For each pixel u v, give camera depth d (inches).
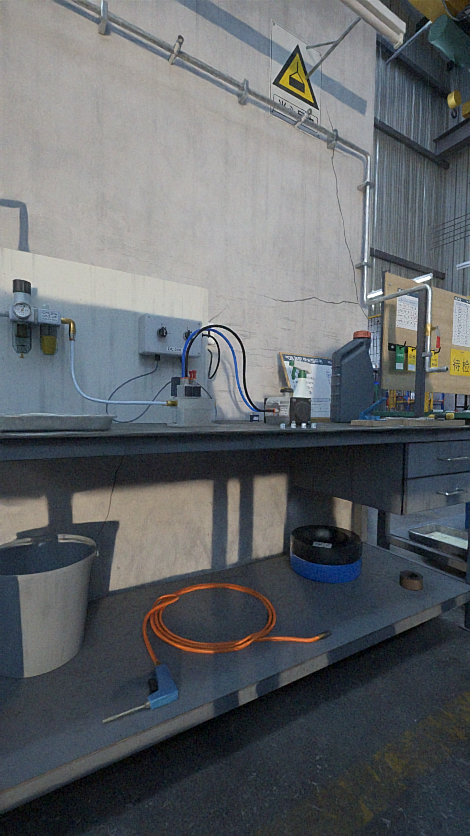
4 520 46.65
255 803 31.48
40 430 26.11
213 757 35.57
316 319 71.47
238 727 38.97
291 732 38.48
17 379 37.64
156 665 37.12
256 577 58.20
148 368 44.44
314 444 38.13
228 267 61.32
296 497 70.72
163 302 45.05
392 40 57.39
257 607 49.37
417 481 47.20
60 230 48.53
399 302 80.28
